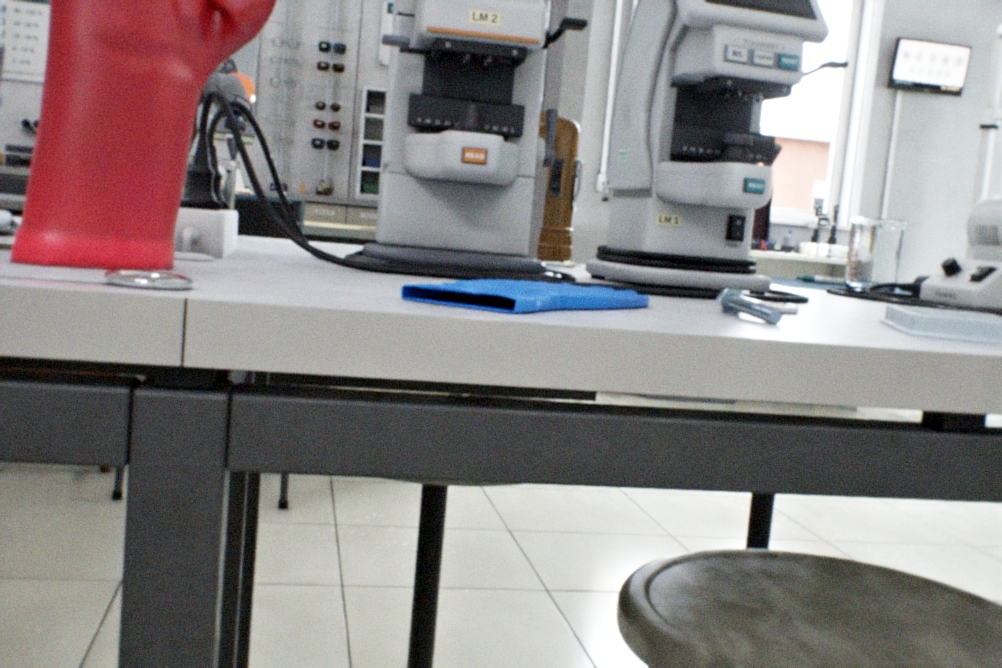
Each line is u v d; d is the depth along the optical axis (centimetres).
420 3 95.6
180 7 69.9
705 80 104.9
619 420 60.8
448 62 103.4
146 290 57.1
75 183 66.3
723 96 111.6
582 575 255.5
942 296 126.7
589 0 406.2
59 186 66.1
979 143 606.5
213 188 105.6
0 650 186.9
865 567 103.7
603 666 203.3
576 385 59.7
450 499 313.8
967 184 608.2
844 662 79.4
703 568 99.0
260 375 151.8
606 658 207.2
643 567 97.2
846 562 104.5
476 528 286.6
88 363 143.6
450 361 58.2
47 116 65.9
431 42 97.6
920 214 605.1
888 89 592.6
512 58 96.2
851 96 600.0
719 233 113.6
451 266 97.8
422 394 61.9
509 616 224.7
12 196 335.7
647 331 60.1
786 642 82.4
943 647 84.4
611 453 61.0
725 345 61.0
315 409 57.6
